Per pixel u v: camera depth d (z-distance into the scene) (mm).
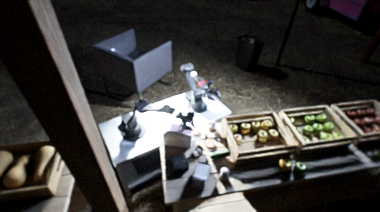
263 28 5232
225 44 4480
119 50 2831
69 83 536
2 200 1192
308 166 1481
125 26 4978
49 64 470
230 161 1486
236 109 2956
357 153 1583
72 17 5260
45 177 1284
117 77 2699
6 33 415
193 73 1994
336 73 3781
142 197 1978
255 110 2957
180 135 1472
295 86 3431
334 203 2011
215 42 4532
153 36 4630
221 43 4508
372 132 1642
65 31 4634
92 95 3054
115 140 1790
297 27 5372
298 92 3312
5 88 3087
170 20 5383
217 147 1572
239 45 3549
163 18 5468
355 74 3781
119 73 2623
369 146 1638
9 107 2797
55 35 484
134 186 1926
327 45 4642
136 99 3028
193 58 3979
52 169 1272
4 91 3036
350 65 4017
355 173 2010
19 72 468
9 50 435
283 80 3547
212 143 1580
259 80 3519
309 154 1558
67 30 4677
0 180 1298
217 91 1811
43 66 470
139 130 1814
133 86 2620
